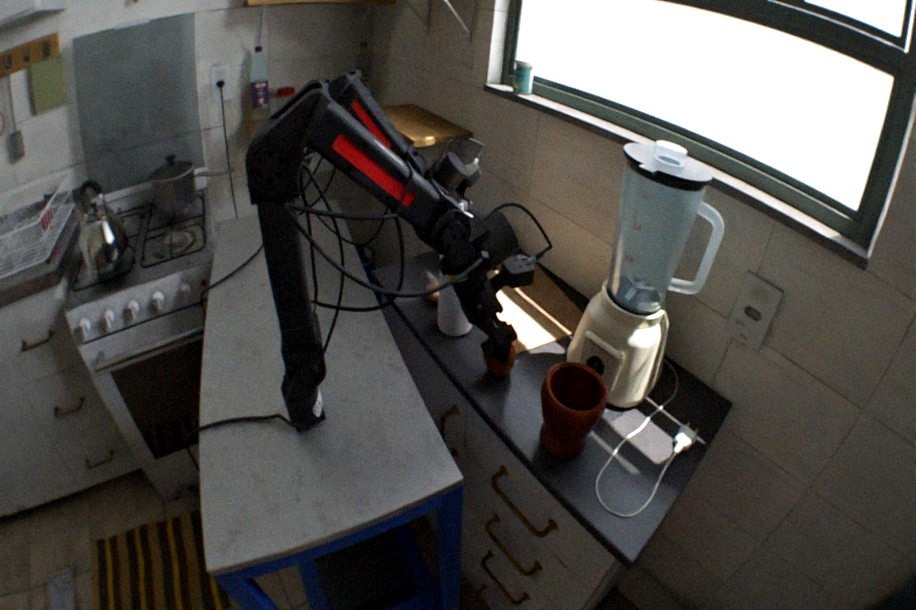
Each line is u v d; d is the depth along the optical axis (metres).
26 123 0.554
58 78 0.612
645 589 0.996
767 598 0.679
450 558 0.607
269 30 1.233
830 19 0.495
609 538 0.472
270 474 0.438
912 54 0.393
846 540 0.530
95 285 0.635
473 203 1.237
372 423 0.559
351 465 0.491
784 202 0.623
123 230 0.720
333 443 0.512
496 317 0.634
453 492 0.515
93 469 0.703
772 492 0.662
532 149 1.002
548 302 0.911
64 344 0.598
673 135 0.767
